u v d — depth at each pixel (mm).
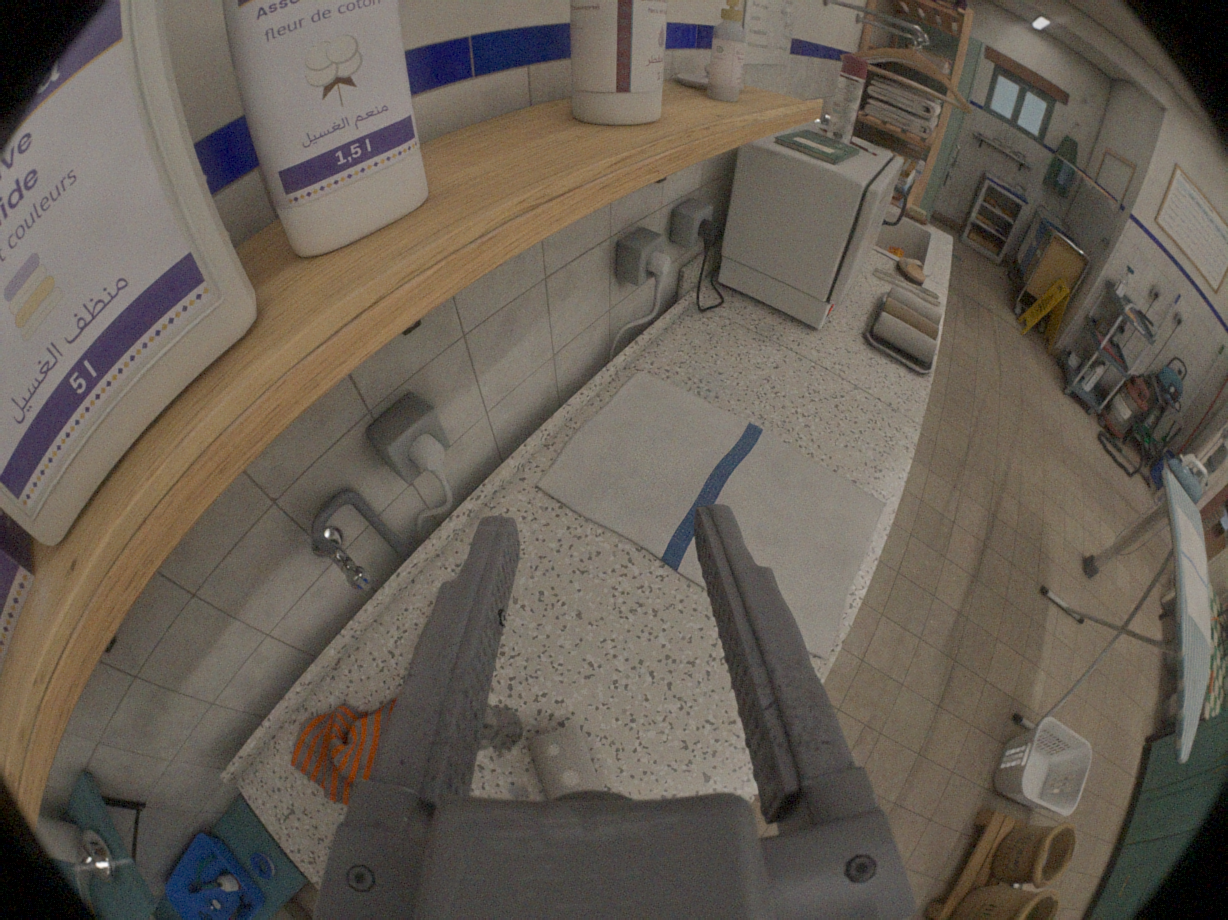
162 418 148
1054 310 2342
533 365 699
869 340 926
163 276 114
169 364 136
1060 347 2372
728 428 777
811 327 950
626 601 615
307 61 122
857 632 1437
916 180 1814
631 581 631
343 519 511
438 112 324
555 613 604
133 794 244
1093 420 2108
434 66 284
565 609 607
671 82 504
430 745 71
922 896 821
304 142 155
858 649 1402
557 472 722
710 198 873
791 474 728
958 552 1596
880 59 958
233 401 141
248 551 392
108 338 100
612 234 676
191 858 331
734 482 718
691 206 781
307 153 161
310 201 184
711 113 386
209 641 371
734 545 125
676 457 743
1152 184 924
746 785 472
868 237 759
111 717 228
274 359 151
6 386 51
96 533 111
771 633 94
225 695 412
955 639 1388
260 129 138
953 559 1579
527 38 329
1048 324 2478
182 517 136
